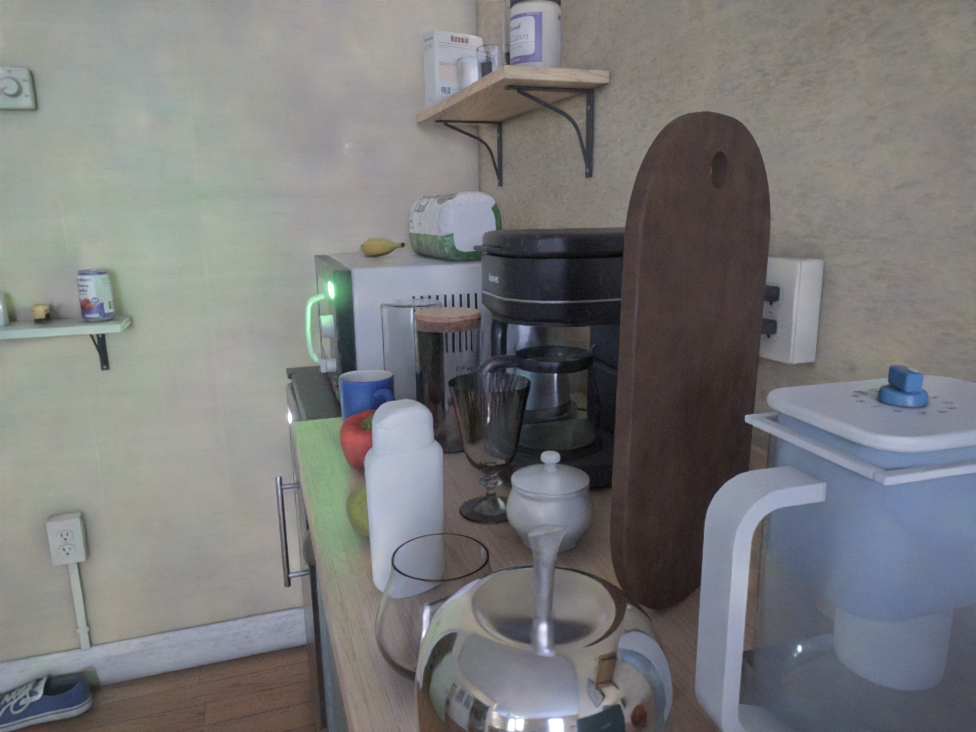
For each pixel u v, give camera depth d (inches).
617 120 45.57
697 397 22.10
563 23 51.78
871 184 27.51
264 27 64.08
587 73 45.31
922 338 25.96
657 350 19.86
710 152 20.40
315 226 69.15
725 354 23.11
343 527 29.35
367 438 34.16
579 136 48.81
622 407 19.52
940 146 24.66
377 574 23.89
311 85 66.37
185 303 66.77
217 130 64.59
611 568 25.74
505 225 67.03
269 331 69.82
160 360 67.10
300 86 66.08
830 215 29.57
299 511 56.64
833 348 30.02
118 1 60.06
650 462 20.52
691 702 18.74
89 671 70.36
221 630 74.11
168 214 64.72
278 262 68.73
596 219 49.44
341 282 45.50
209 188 65.38
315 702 58.28
